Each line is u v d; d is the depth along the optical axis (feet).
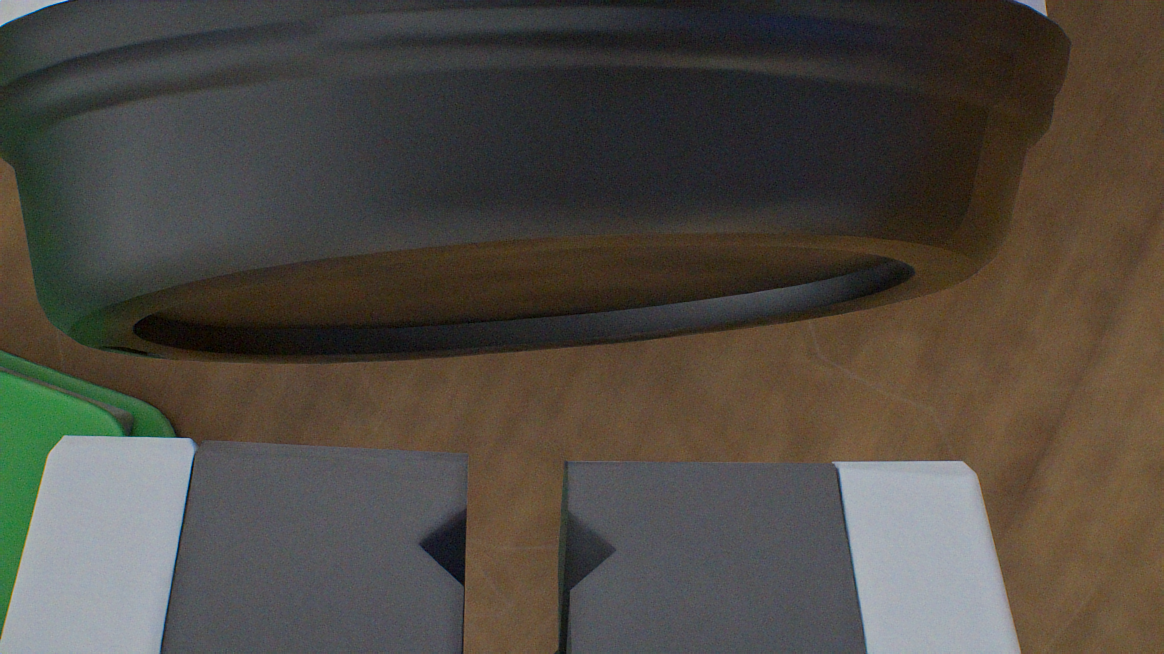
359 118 0.481
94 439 0.329
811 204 0.497
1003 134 0.536
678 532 0.316
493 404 0.694
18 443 0.676
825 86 0.493
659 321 0.648
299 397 0.703
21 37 0.516
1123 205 0.666
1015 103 0.532
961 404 0.673
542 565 0.692
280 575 0.305
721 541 0.315
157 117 0.499
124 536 0.309
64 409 0.674
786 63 0.487
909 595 0.307
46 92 0.515
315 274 0.552
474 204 0.481
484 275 0.577
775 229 0.497
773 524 0.318
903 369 0.676
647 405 0.687
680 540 0.315
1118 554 0.666
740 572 0.310
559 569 0.340
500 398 0.694
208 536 0.310
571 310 0.646
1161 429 0.665
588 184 0.481
